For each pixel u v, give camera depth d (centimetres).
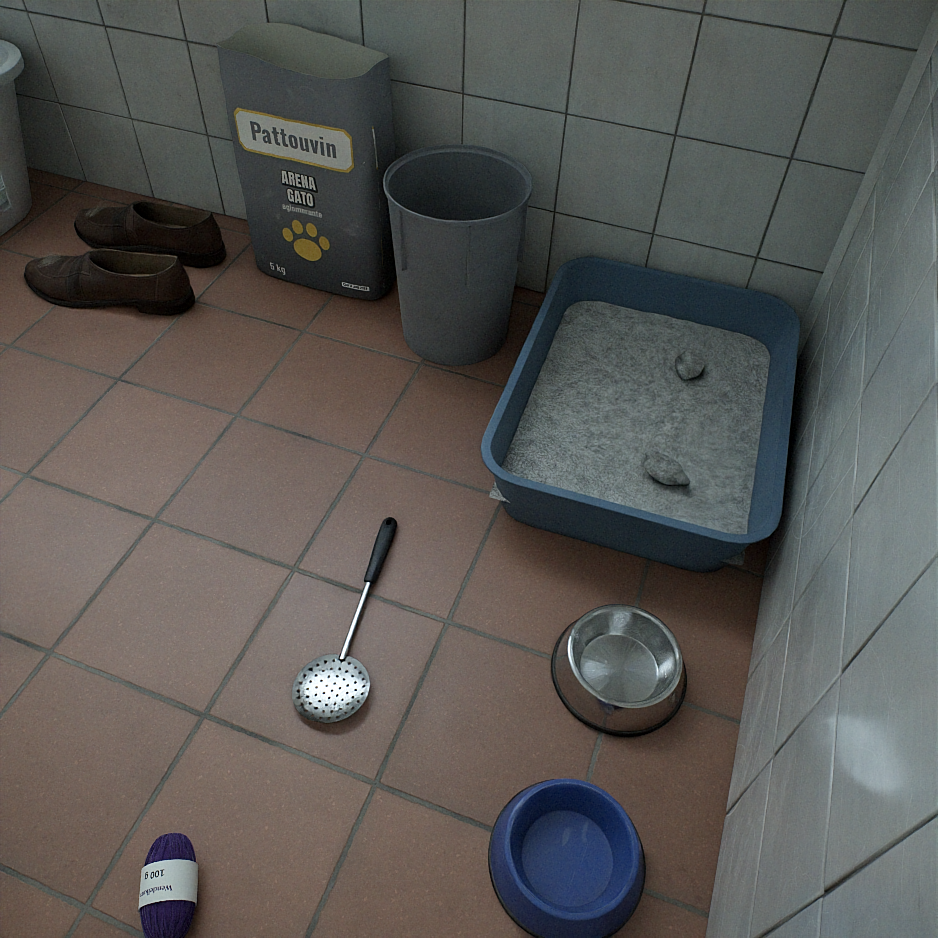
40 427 112.6
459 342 119.1
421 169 115.6
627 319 124.2
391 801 80.7
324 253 127.6
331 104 108.4
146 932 69.7
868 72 95.3
